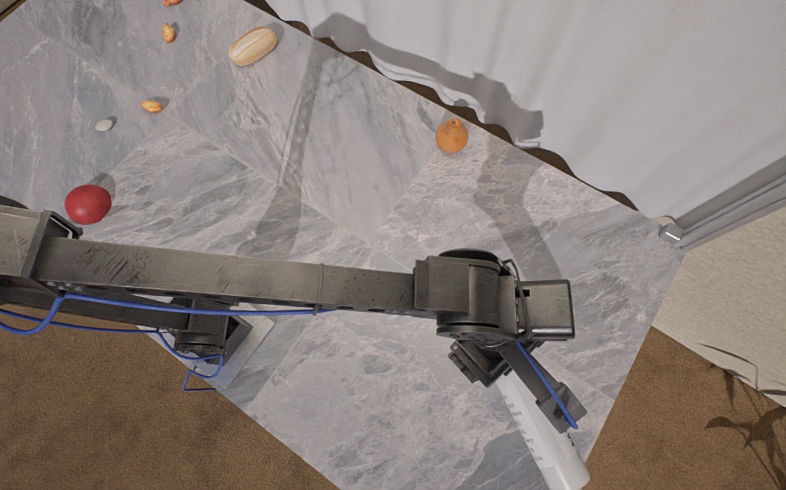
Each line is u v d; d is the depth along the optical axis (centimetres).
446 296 35.7
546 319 40.1
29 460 151.4
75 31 108.9
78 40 107.9
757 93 56.6
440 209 89.8
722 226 74.4
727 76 56.8
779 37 50.1
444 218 89.1
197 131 98.0
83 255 30.7
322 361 80.4
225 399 156.2
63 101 101.8
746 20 49.8
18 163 96.5
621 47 63.8
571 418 38.9
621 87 68.5
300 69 102.9
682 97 62.4
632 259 85.1
